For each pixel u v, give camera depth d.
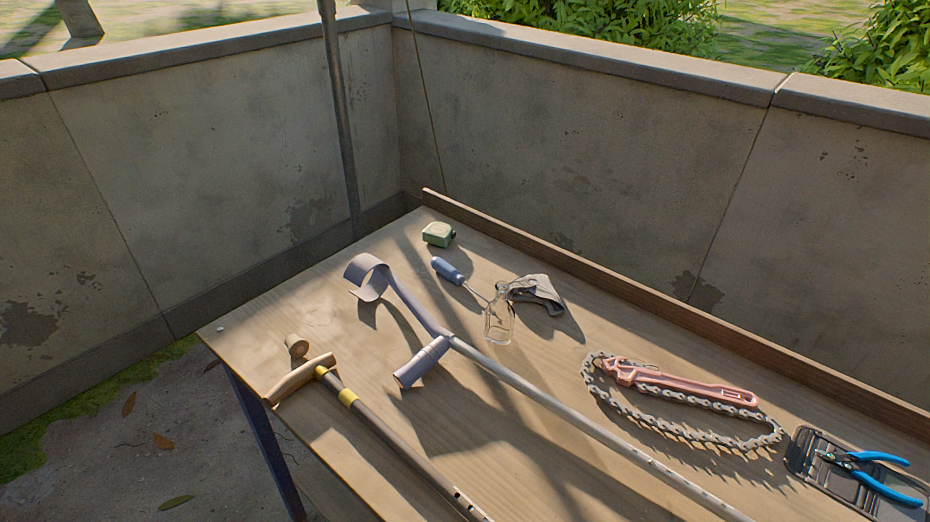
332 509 1.224
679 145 1.578
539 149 1.951
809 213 1.427
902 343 1.426
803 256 1.493
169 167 1.671
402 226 1.230
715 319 0.901
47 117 1.358
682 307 0.929
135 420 1.668
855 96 1.266
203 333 0.919
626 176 1.754
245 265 2.079
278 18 1.916
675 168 1.622
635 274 1.928
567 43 1.731
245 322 0.945
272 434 1.145
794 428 0.773
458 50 1.987
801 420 0.785
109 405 1.715
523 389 0.778
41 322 1.557
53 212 1.460
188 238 1.829
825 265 1.464
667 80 1.493
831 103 1.256
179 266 1.847
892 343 1.443
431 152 2.387
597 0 3.642
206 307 2.005
